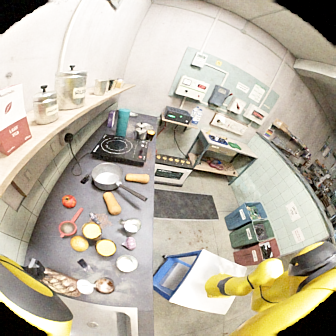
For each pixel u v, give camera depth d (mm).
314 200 738
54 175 541
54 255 307
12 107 104
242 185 1977
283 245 897
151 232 532
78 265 320
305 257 77
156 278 746
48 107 207
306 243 623
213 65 1076
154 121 1502
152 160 923
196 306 306
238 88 1277
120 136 943
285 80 1008
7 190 230
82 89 301
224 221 1612
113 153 776
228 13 397
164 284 652
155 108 1583
